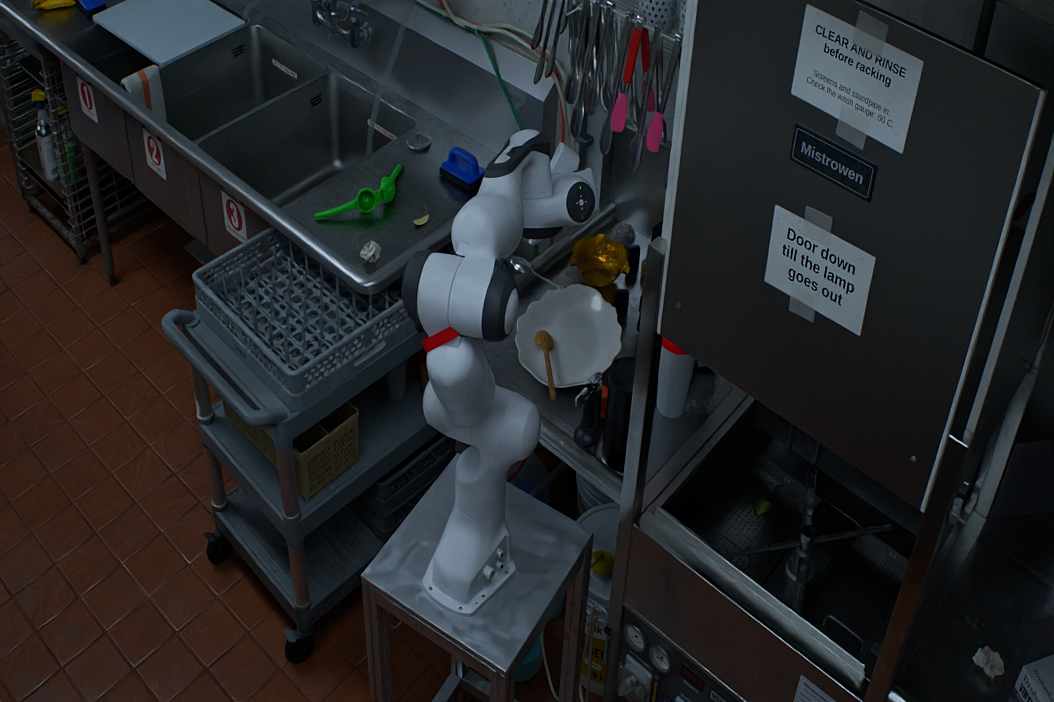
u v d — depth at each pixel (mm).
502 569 2329
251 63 3910
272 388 2708
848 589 2465
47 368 3907
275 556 3137
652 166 2926
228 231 3268
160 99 3613
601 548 2964
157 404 3809
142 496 3508
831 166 1637
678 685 2424
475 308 1831
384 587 2291
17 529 3374
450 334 1866
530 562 2359
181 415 3780
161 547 3367
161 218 4593
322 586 3073
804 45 1593
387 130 3538
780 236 1760
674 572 2273
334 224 3007
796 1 1574
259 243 3006
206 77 3769
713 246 1870
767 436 2759
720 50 1703
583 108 2694
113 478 3553
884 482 1798
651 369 2094
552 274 2899
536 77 2964
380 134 3573
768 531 2576
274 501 2876
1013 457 2272
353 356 2750
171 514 3463
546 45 2908
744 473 2702
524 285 2832
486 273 1846
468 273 1844
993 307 1906
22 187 4613
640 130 2598
